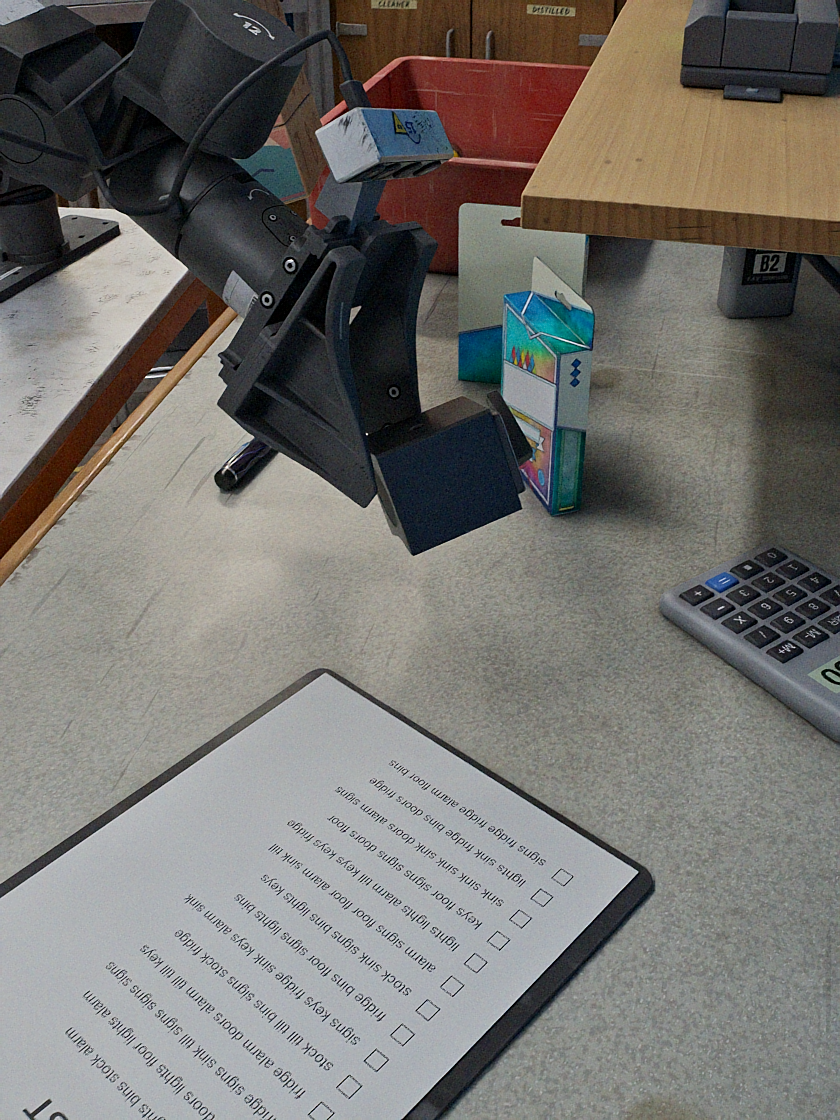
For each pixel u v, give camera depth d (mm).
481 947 520
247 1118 457
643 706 648
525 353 780
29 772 614
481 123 1356
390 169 534
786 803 590
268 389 561
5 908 539
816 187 584
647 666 674
